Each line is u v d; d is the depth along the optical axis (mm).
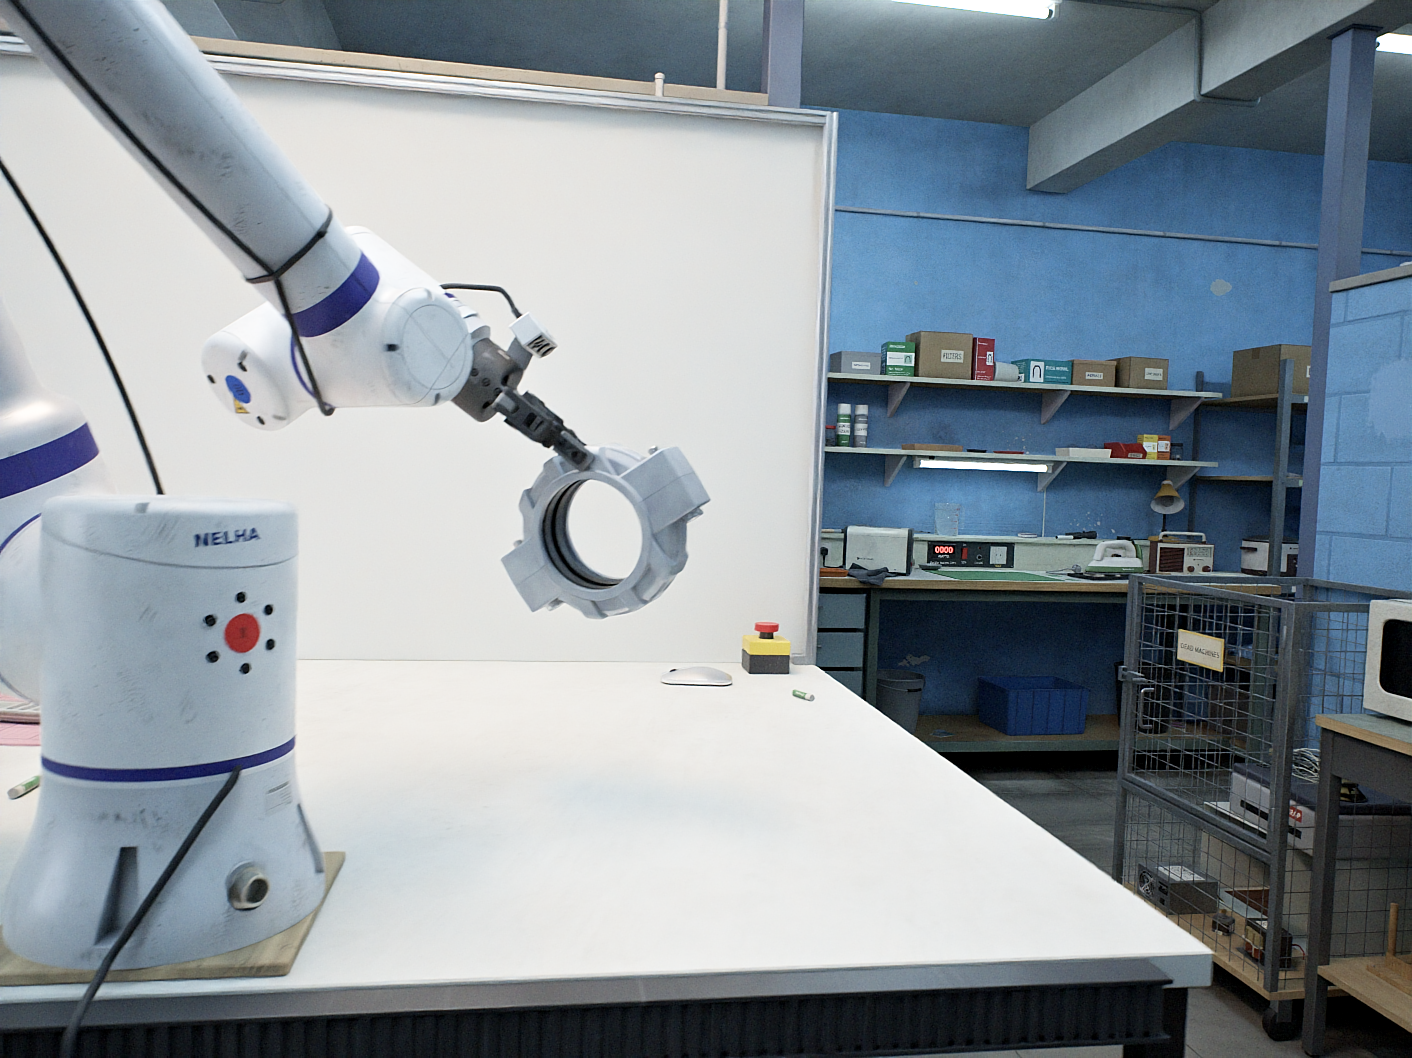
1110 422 4981
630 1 3679
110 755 666
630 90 2358
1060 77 4228
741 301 1802
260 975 667
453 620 1760
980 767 4673
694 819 1000
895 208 4739
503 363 1055
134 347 1662
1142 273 4964
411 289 884
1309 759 2828
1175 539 4703
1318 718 2342
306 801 1013
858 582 4080
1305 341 5133
